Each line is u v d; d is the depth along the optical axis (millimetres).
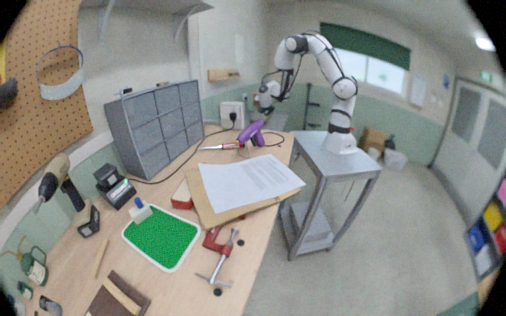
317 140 852
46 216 186
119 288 182
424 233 903
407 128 1941
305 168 2093
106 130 419
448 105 1128
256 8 1391
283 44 688
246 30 1316
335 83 533
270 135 791
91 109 336
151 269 246
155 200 419
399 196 1465
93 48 249
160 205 404
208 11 712
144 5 314
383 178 1812
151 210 364
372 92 1986
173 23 525
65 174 219
